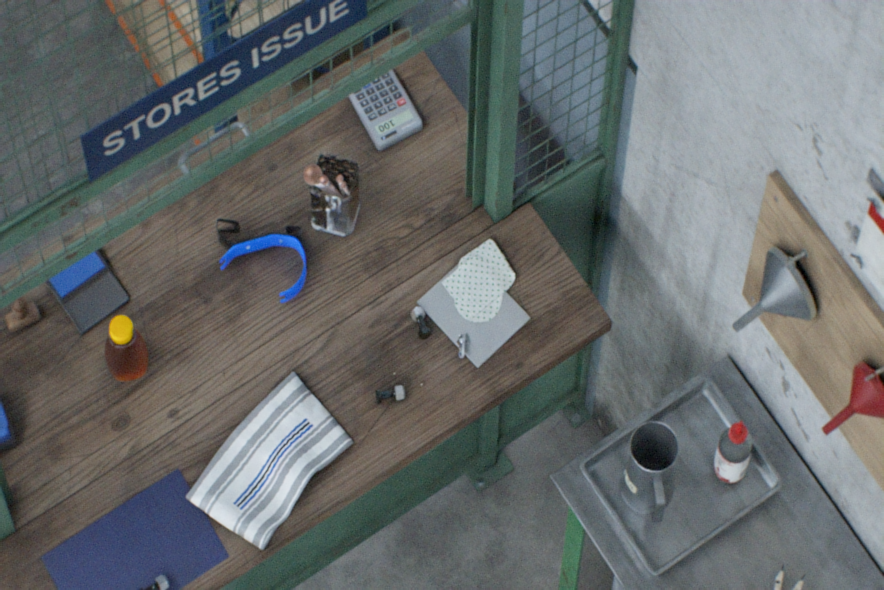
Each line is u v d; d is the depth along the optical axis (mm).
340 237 4214
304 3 3324
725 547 4098
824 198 3631
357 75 3675
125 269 4185
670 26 3851
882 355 3654
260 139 3629
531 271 4185
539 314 4147
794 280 3740
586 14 4146
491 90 3923
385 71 3707
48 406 4067
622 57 4055
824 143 3544
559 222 4438
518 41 3791
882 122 3346
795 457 4173
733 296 4137
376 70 3688
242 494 3986
